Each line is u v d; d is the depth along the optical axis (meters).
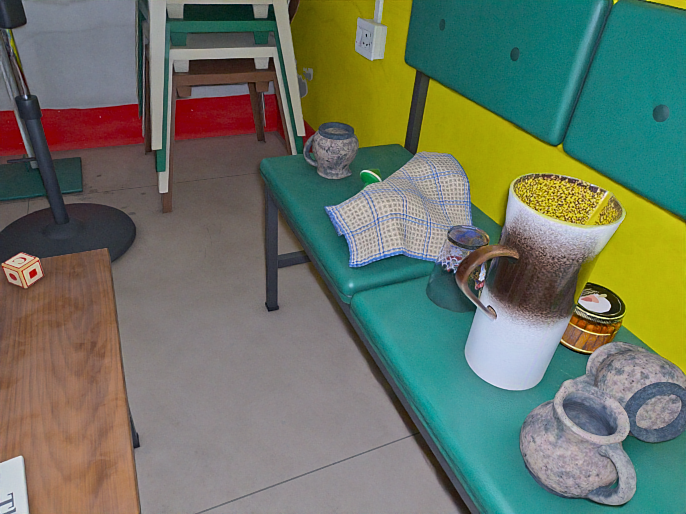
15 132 1.933
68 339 0.627
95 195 1.774
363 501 0.946
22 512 0.448
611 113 0.680
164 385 1.129
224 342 1.249
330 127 1.051
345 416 1.098
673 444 0.580
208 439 1.027
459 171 0.913
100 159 2.001
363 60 1.469
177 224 1.664
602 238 0.493
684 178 0.607
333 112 1.735
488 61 0.878
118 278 1.417
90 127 2.033
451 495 0.969
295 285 1.452
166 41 1.465
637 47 0.631
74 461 0.497
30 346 0.613
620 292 0.814
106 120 2.043
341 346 1.269
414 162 0.919
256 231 1.666
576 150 0.743
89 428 0.528
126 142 2.125
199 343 1.240
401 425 1.090
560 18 0.727
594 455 0.472
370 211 0.794
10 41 1.189
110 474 0.490
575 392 0.514
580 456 0.476
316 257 0.877
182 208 1.748
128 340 1.230
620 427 0.476
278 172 1.066
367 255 0.801
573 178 0.564
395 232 0.781
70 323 0.649
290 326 1.313
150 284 1.407
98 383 0.576
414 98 1.175
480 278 0.722
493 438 0.568
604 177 0.803
